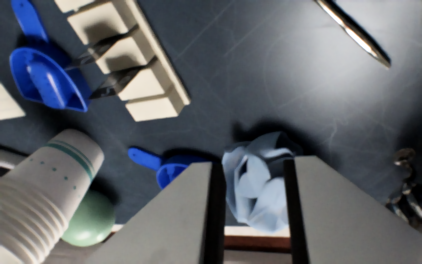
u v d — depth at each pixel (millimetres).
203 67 252
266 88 244
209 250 57
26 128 392
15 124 396
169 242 56
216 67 248
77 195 334
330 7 191
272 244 2015
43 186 308
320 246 52
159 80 253
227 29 226
